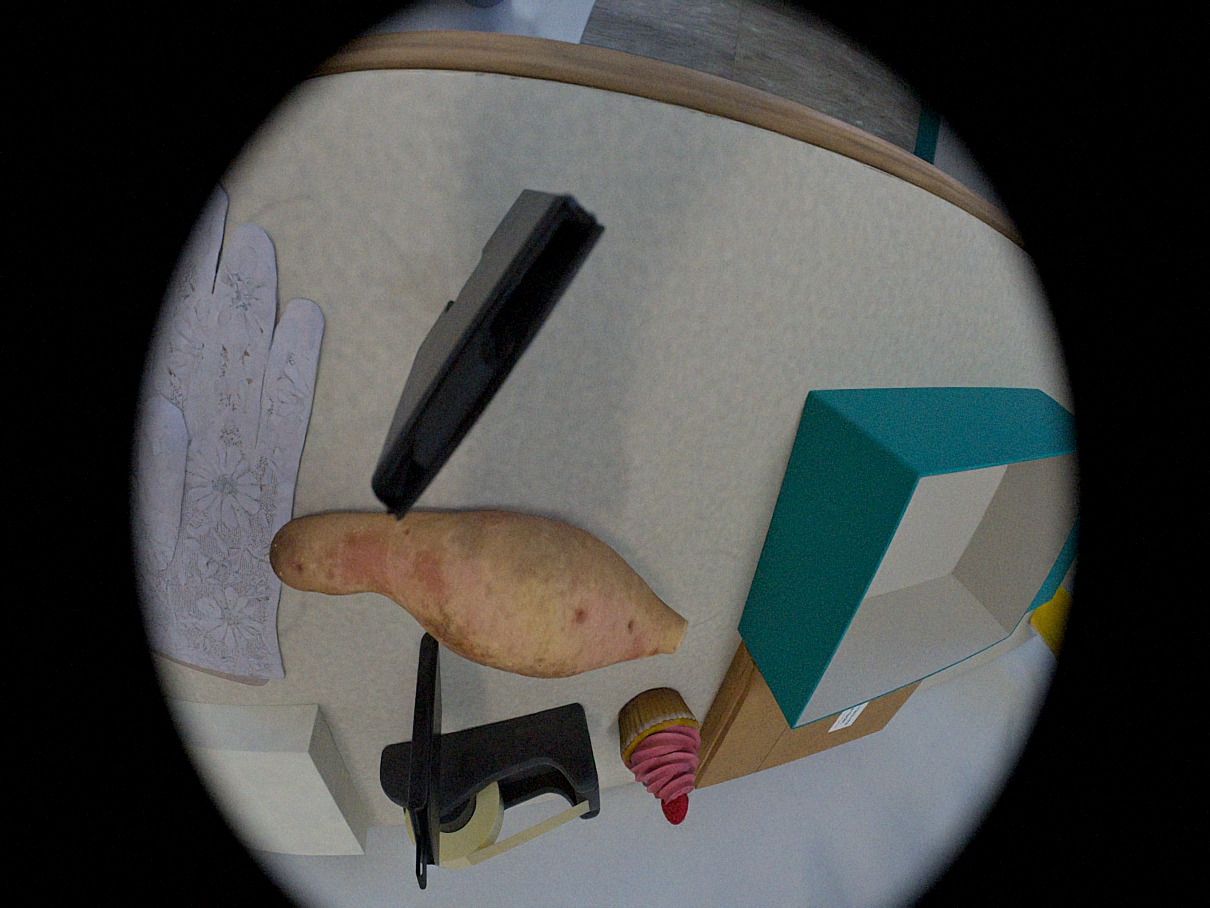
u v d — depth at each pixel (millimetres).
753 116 142
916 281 195
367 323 148
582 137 135
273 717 229
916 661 287
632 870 351
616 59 124
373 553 169
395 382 162
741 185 155
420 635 234
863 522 185
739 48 819
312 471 170
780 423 220
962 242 189
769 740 370
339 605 209
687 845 371
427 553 167
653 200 151
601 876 345
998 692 527
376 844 336
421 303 150
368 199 128
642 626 199
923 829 384
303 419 157
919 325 210
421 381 94
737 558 268
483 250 134
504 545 169
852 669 283
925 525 306
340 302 142
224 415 146
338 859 319
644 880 345
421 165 127
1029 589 285
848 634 307
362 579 169
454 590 162
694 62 821
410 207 133
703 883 346
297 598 200
